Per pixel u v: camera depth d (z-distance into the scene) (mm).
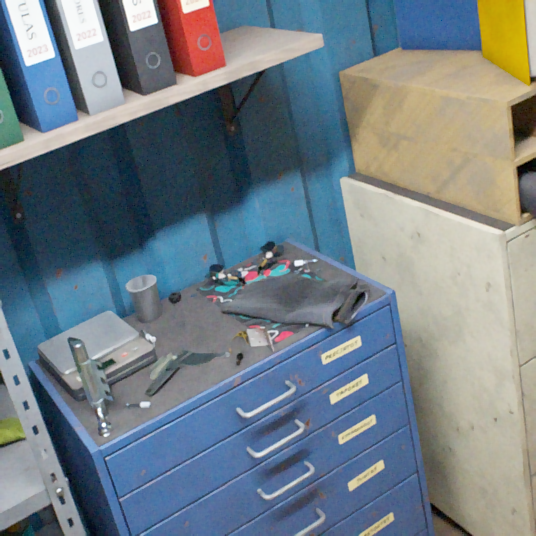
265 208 2174
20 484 1588
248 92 1904
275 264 2107
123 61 1648
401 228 2091
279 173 2168
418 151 2002
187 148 2023
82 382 1698
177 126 1995
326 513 1935
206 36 1640
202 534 1773
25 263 1924
